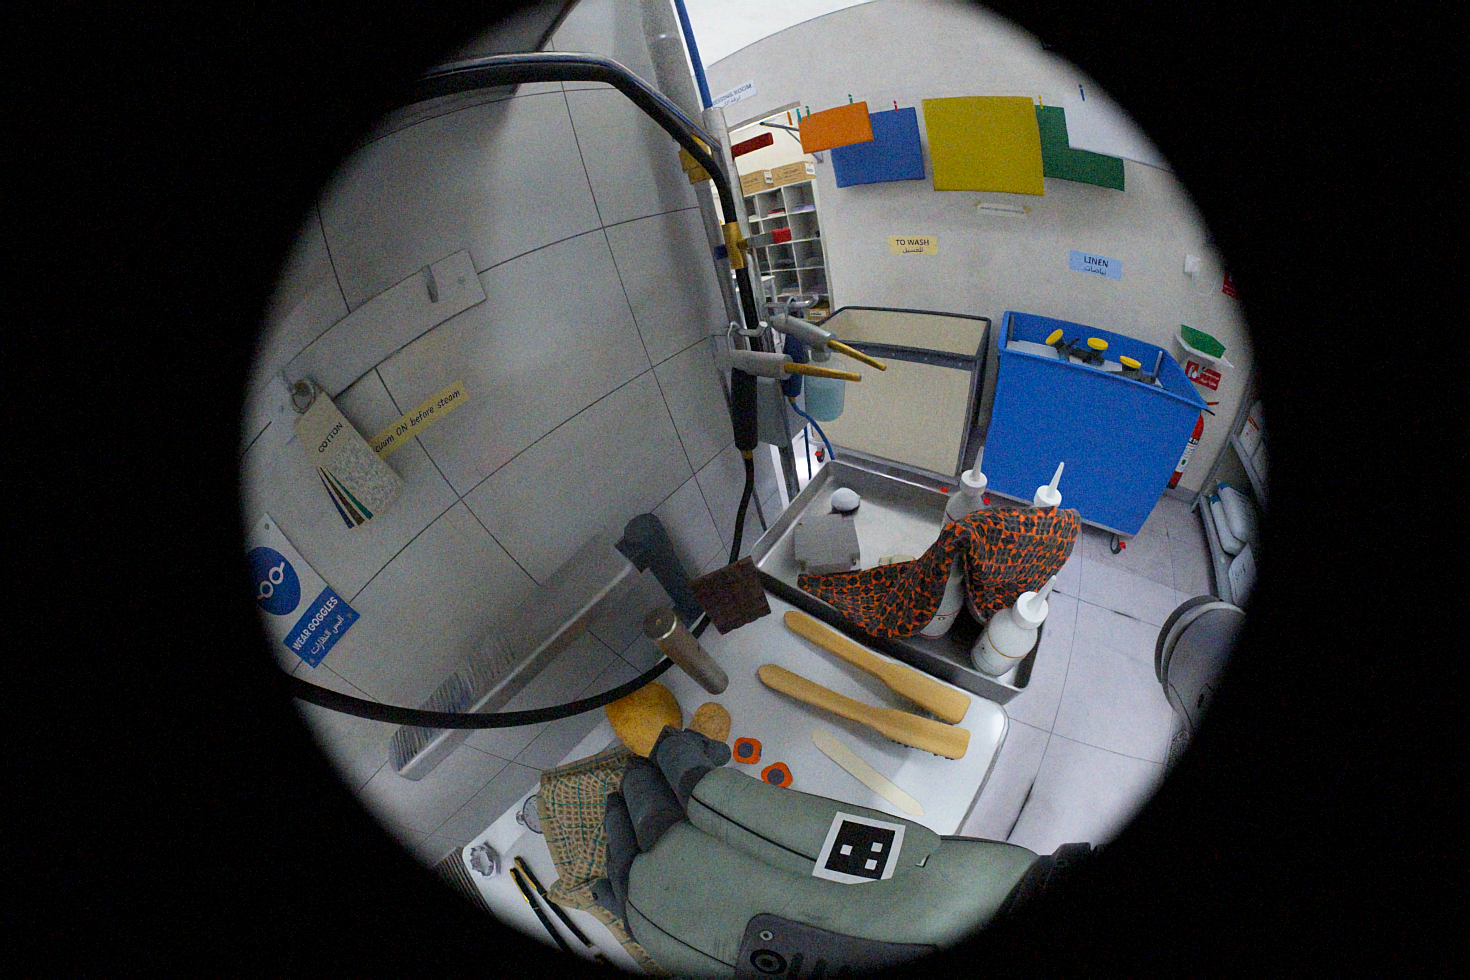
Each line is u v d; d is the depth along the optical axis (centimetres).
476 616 33.5
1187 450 88.2
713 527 66.3
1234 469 71.0
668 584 44.2
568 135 25.7
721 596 35.1
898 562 44.3
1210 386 72.4
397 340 20.6
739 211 37.2
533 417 35.3
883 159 123.9
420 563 27.3
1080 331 115.9
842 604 40.1
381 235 16.0
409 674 25.9
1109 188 68.4
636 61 25.4
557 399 37.1
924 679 27.2
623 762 26.5
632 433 46.8
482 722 14.7
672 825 6.1
